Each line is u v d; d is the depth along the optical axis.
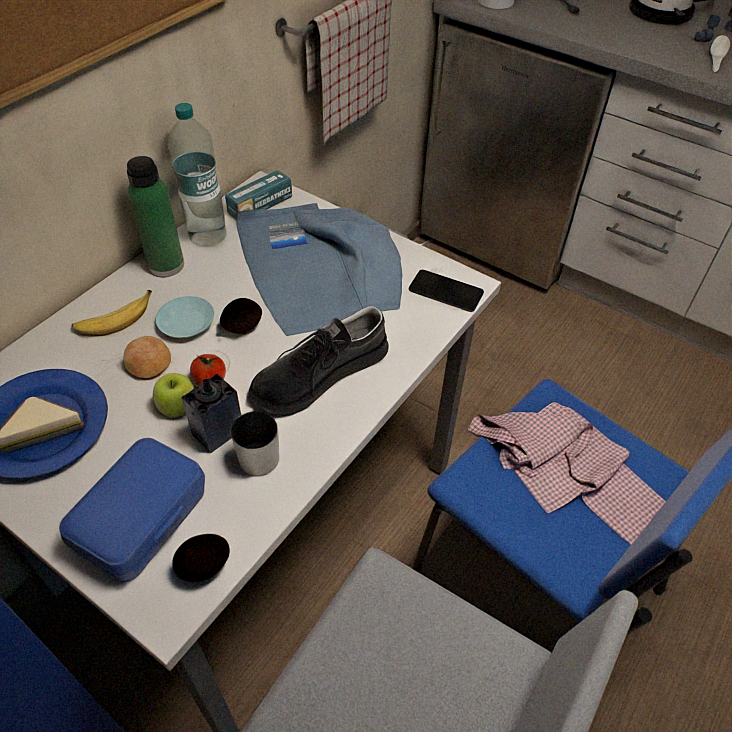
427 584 1.366
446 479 1.520
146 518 1.073
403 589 1.358
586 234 2.343
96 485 1.111
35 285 1.389
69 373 1.326
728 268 2.118
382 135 2.239
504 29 2.029
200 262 1.569
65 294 1.462
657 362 2.383
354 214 1.686
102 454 1.235
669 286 2.277
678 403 2.270
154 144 1.475
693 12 2.022
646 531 1.268
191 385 1.274
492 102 2.200
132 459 1.142
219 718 1.412
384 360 1.388
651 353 2.409
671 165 2.026
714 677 1.718
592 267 2.411
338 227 1.576
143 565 1.087
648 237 2.213
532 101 2.117
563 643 1.150
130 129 1.405
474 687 1.243
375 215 2.452
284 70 1.707
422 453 2.128
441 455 2.000
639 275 2.319
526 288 2.612
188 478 1.121
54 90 1.230
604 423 1.625
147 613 1.053
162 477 1.121
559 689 1.008
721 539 1.958
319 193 2.089
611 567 1.394
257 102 1.680
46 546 1.121
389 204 2.502
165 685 1.685
